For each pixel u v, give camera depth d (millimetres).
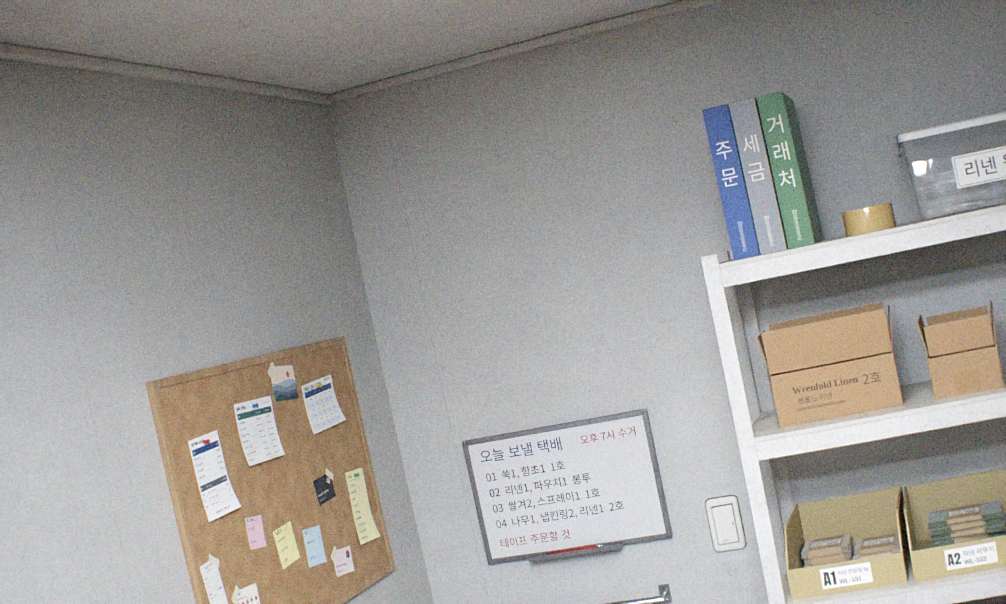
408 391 3169
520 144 3039
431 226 3119
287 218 2861
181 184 2467
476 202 3082
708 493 2974
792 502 2895
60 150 2118
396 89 3118
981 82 2727
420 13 2486
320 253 2984
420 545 3189
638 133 2957
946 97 2752
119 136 2293
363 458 2963
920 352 2811
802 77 2840
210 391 2407
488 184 3070
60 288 2053
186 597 2215
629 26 2943
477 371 3114
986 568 2453
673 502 3000
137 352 2226
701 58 2901
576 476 3051
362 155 3156
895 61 2778
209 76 2599
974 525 2605
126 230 2263
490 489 3115
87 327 2103
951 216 2394
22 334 1941
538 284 3053
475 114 3065
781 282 2889
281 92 2896
